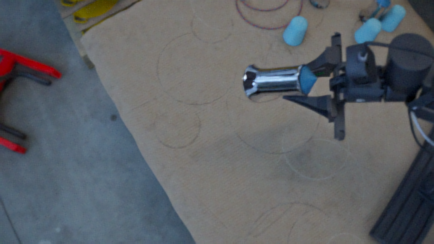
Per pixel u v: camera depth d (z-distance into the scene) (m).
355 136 0.807
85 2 1.275
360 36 0.845
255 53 0.851
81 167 1.530
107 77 0.837
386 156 0.796
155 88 0.823
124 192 1.509
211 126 0.804
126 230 1.469
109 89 0.836
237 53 0.850
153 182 1.524
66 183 1.510
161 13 0.873
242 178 0.777
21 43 1.676
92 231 1.462
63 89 1.618
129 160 1.544
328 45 0.863
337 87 0.518
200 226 0.754
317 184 0.777
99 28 0.860
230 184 0.773
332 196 0.771
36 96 1.606
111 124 1.582
